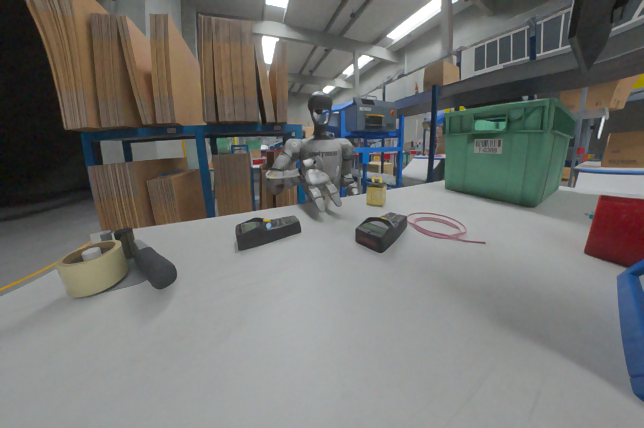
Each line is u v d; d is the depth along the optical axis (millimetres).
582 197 533
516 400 101
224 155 1388
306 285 257
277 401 125
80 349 137
